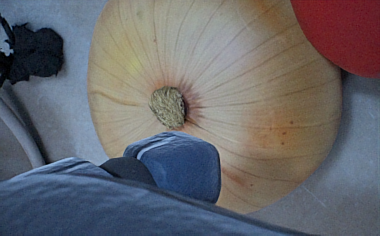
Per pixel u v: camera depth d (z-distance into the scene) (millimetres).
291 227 262
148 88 195
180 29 189
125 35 199
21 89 291
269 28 185
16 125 287
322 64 190
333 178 246
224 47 185
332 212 252
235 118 188
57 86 282
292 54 185
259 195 203
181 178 116
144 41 195
